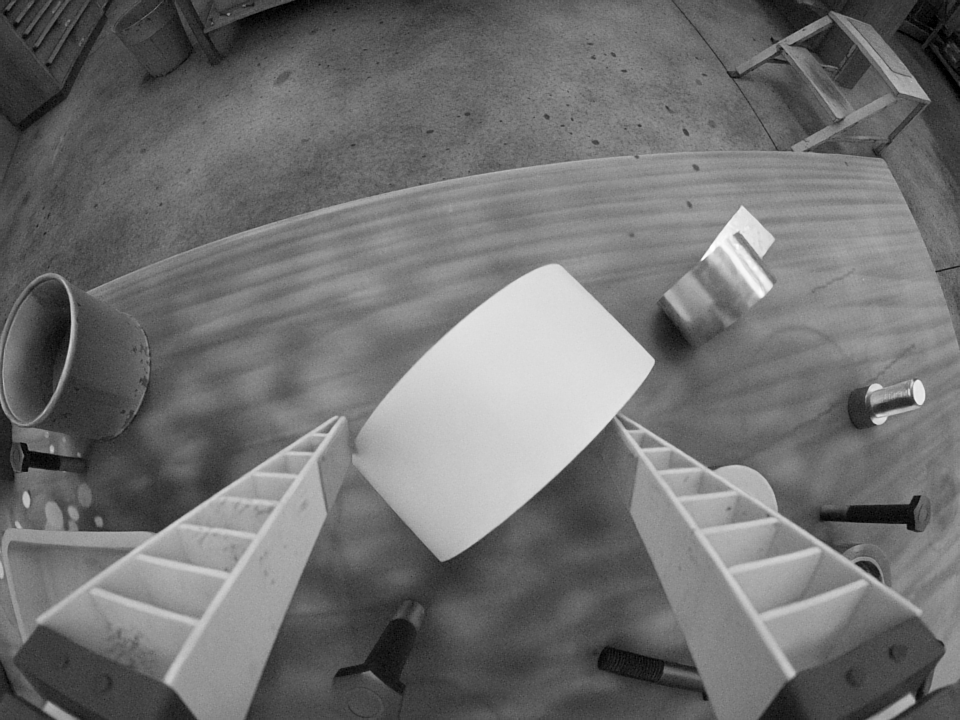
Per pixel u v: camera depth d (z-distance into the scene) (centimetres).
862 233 29.8
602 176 30.5
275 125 135.2
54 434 26.6
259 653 8.0
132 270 124.3
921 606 22.2
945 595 22.0
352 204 30.1
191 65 147.3
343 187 128.2
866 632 5.9
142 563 7.8
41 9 102.8
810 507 25.0
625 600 24.2
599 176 30.5
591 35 144.2
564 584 24.6
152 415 27.0
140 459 26.3
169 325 28.4
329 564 24.9
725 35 148.0
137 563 7.8
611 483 25.8
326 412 27.0
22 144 148.1
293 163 131.0
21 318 21.2
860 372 27.1
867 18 104.0
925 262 29.4
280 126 135.0
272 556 9.5
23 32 96.9
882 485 25.0
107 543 20.7
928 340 27.6
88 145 140.5
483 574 24.8
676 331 27.8
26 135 149.6
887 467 25.3
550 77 138.0
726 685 6.5
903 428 25.9
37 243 129.9
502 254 29.1
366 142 132.0
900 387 21.5
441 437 14.7
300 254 29.3
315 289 28.7
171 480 26.0
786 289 28.5
